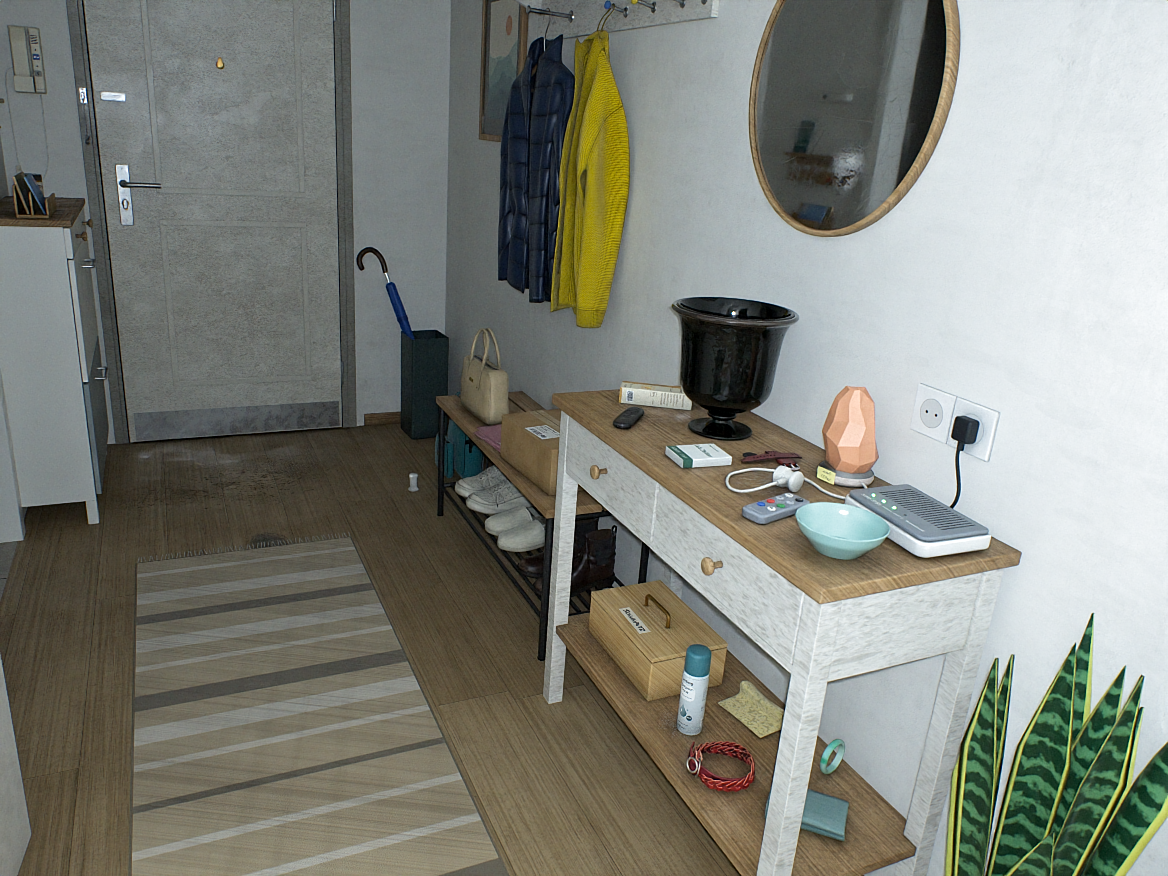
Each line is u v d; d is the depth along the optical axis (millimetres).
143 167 3376
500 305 3414
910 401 1556
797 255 1800
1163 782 1091
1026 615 1375
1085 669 1200
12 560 2712
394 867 1699
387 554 2917
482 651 2421
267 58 3431
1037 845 1065
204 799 1831
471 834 1791
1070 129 1245
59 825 1745
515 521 2834
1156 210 1147
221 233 3565
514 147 2781
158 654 2297
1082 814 1109
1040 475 1333
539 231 2641
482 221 3525
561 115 2464
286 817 1800
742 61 1914
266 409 3870
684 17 2070
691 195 2138
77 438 2871
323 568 2789
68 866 1654
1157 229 1148
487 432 2703
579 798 1915
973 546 1326
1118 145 1185
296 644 2383
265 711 2110
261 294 3706
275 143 3540
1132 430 1199
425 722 2113
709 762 1715
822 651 1260
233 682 2208
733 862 1500
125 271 3466
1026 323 1334
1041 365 1316
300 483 3421
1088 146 1223
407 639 2451
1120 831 1134
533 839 1796
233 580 2680
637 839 1815
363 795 1873
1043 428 1322
